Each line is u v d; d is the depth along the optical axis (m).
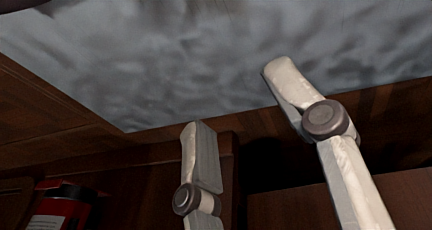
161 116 0.463
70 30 0.296
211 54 0.314
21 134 0.628
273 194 0.415
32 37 0.311
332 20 0.259
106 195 0.582
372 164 0.642
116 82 0.379
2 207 0.790
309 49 0.295
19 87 0.441
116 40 0.304
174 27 0.280
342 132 0.057
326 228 0.327
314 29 0.270
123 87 0.390
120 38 0.301
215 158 0.097
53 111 0.510
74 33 0.299
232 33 0.282
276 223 0.385
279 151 0.609
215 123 0.506
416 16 0.251
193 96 0.398
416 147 0.539
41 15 0.281
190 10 0.260
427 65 0.307
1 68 0.396
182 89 0.384
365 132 0.496
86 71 0.361
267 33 0.279
